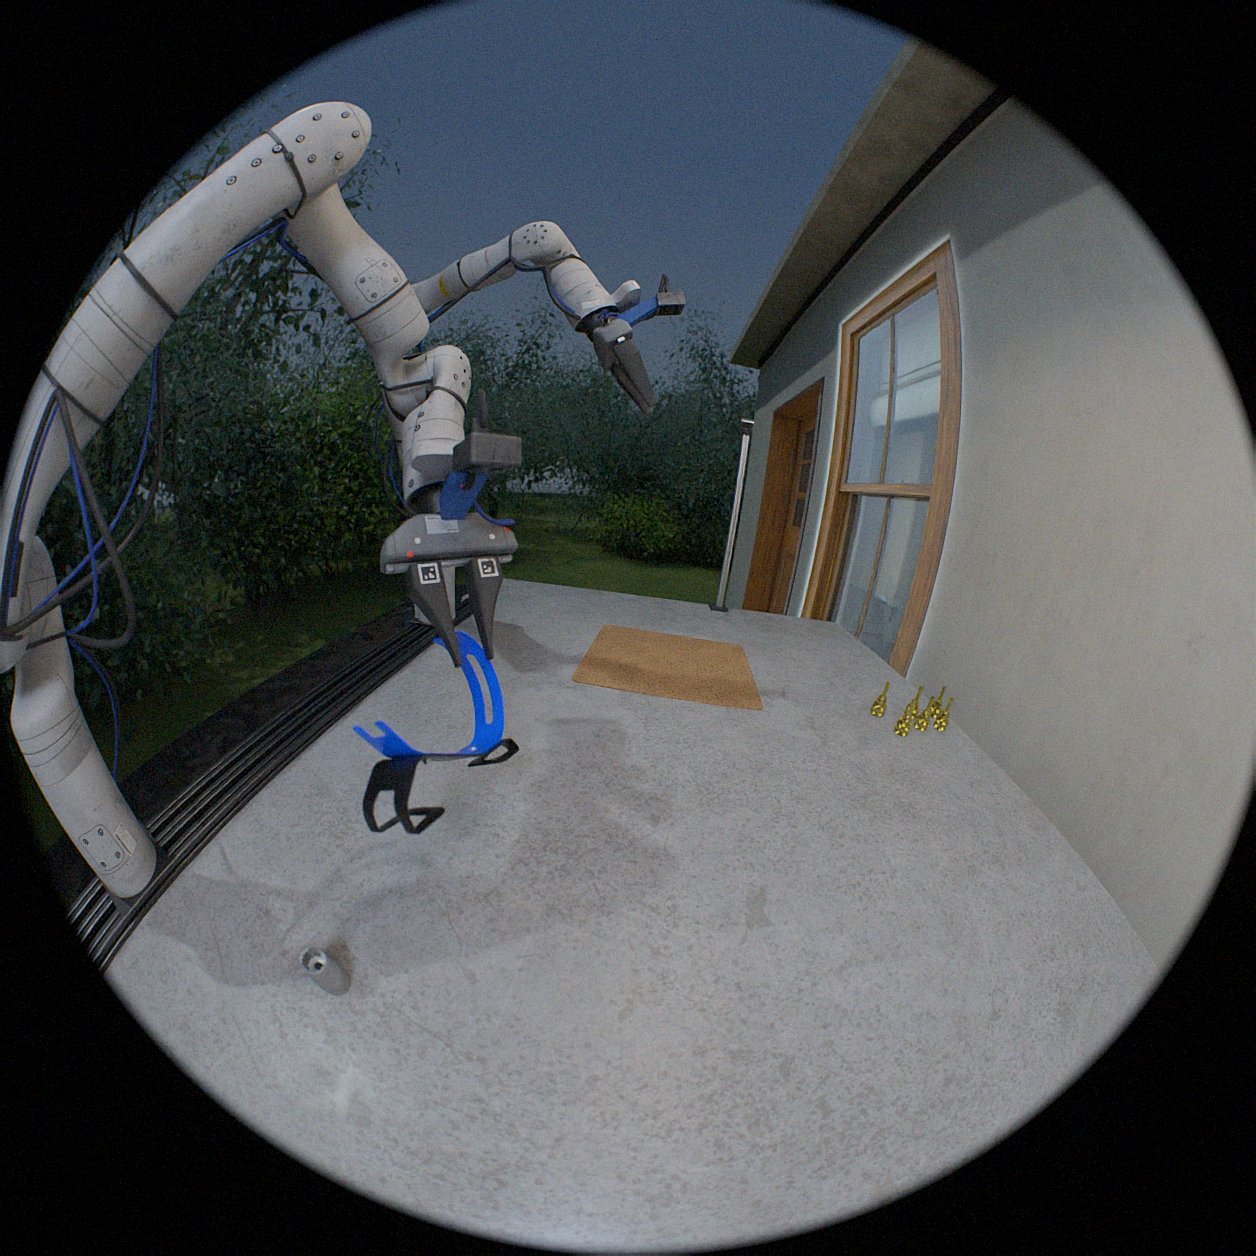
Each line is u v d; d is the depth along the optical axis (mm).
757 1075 133
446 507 310
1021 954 156
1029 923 188
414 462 278
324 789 343
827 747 584
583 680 722
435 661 706
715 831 405
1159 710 200
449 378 338
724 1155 66
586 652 850
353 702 509
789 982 217
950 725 660
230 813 238
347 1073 76
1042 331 396
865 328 1360
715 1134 86
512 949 237
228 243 68
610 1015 190
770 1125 86
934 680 918
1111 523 337
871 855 357
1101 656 363
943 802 433
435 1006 165
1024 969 136
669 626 1083
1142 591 266
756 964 239
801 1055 144
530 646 841
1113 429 285
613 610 1159
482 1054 137
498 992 194
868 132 432
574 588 1341
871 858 352
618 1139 84
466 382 369
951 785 469
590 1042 165
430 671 666
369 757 420
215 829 208
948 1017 132
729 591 4127
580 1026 178
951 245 587
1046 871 247
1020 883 249
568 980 218
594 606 1173
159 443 127
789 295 1993
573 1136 83
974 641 770
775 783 494
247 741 337
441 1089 97
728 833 402
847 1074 115
